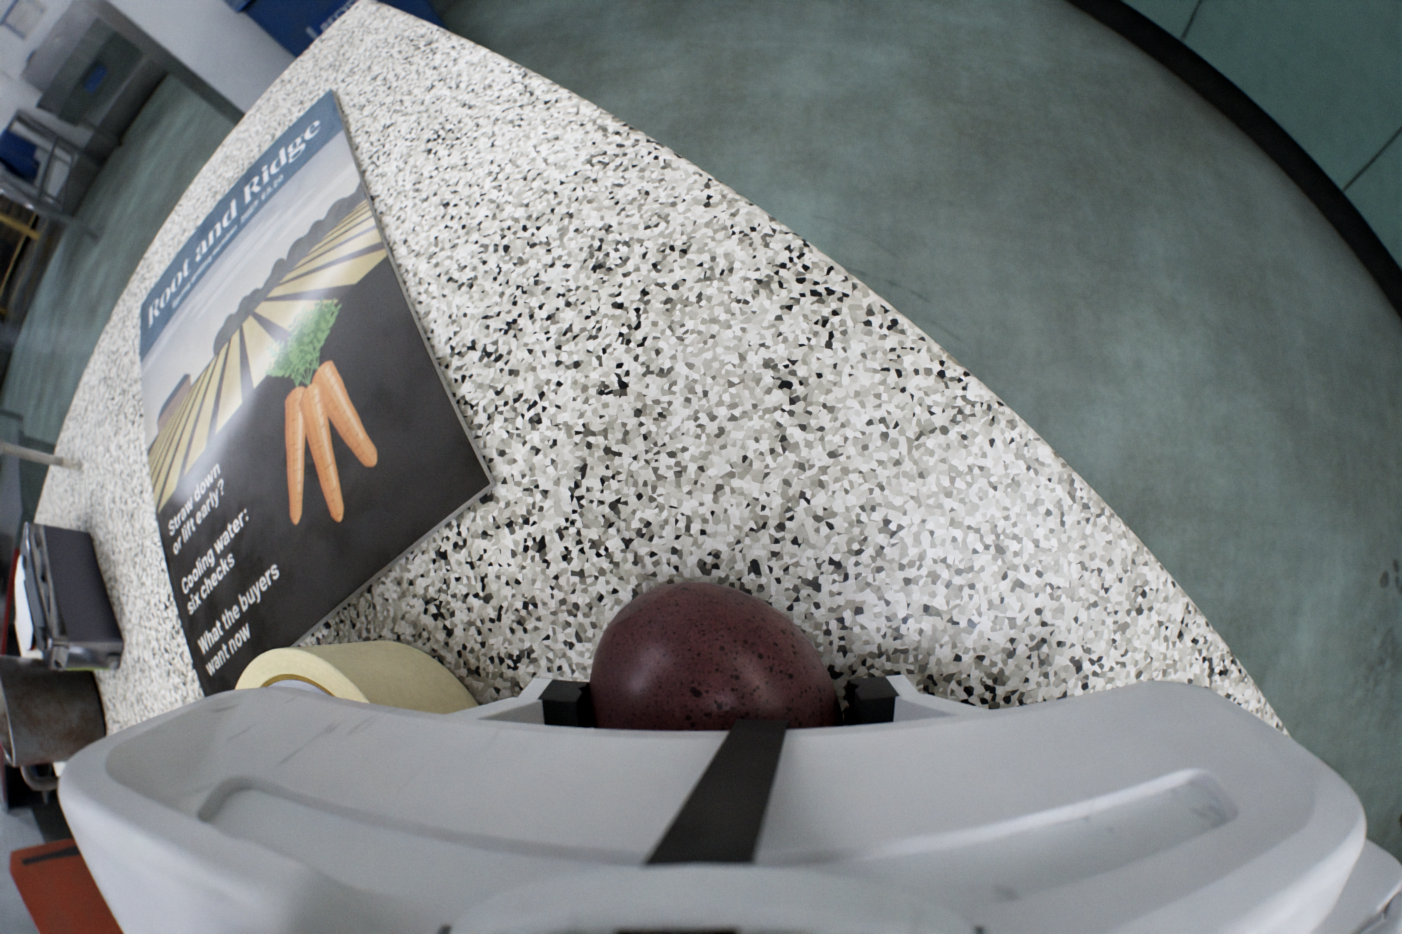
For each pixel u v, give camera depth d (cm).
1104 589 15.9
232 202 26.7
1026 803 6.4
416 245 22.8
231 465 22.5
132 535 24.6
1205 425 80.6
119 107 190.4
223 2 78.8
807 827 6.7
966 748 8.3
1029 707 9.5
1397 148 42.0
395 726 9.0
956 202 95.4
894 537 17.4
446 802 6.9
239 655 20.7
